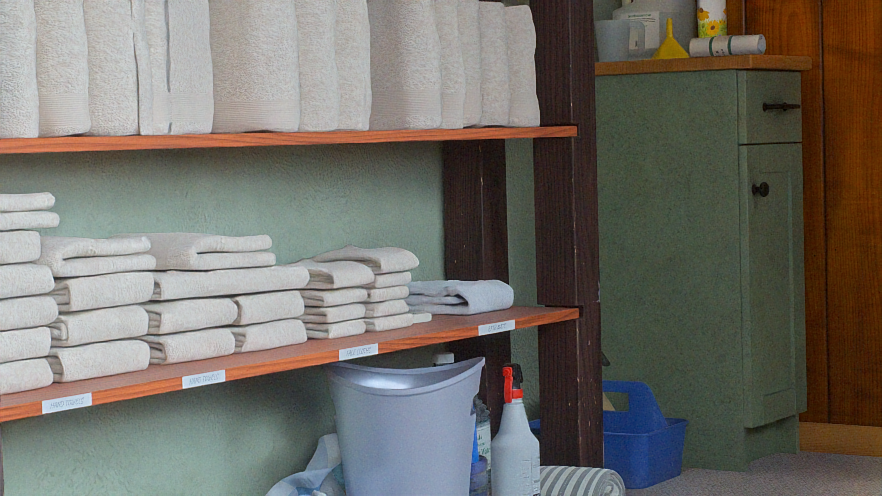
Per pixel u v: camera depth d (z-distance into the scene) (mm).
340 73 3155
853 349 4129
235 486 3290
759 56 3908
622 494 3578
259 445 3342
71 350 2693
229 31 3001
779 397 4045
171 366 2853
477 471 3554
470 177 3725
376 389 3099
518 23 3563
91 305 2702
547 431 3660
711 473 3954
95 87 2702
